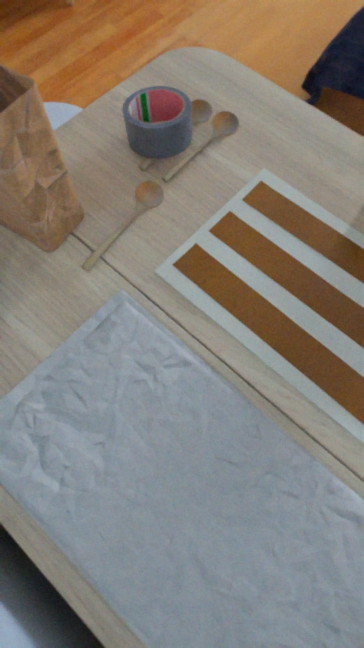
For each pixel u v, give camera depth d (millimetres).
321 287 504
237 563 385
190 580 379
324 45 1793
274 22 1848
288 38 1807
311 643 362
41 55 1743
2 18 1833
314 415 445
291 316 488
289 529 397
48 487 408
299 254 522
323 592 377
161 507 402
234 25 1836
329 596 376
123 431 430
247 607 372
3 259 515
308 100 1628
